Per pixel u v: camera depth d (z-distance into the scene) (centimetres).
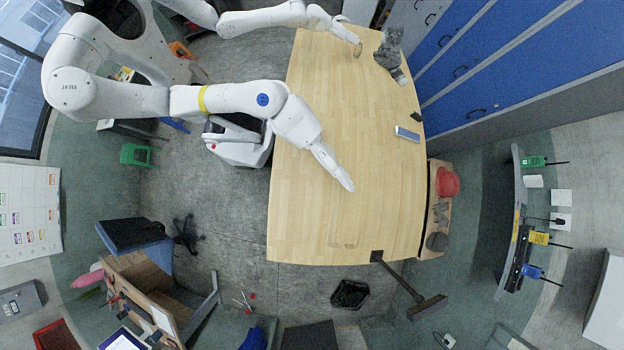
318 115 51.8
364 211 48.3
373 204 48.5
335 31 39.5
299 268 114.1
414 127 51.6
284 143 50.8
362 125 51.5
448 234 71.2
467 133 45.6
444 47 42.0
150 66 18.8
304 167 49.9
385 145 50.7
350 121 51.6
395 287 109.6
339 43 56.5
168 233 115.8
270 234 47.6
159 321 38.5
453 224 68.8
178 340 37.5
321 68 54.3
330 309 108.1
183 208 119.2
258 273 113.2
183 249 114.3
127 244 38.7
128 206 100.9
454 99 45.8
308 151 50.4
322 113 51.9
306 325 104.3
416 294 20.8
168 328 38.2
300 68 54.3
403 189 48.9
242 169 123.2
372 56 55.7
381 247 46.7
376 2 87.4
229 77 134.3
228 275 112.3
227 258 114.5
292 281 112.5
